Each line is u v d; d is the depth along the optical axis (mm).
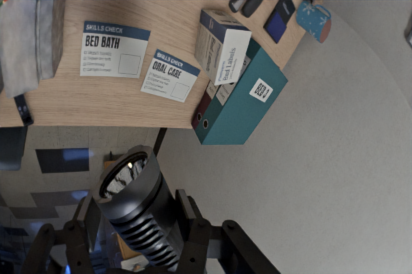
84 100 282
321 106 575
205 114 484
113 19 224
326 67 543
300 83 642
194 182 1201
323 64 552
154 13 267
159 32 301
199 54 368
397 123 293
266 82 469
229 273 83
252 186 842
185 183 1286
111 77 298
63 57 193
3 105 97
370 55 371
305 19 434
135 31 267
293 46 591
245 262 71
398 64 216
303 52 617
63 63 200
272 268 66
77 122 298
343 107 499
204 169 1118
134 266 1005
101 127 1136
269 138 770
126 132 1346
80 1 157
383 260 275
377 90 366
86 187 1413
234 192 931
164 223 103
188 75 423
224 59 309
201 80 465
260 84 458
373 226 361
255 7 311
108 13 210
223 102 435
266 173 782
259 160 812
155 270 60
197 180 1175
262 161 799
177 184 1375
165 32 309
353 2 292
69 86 236
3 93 88
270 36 475
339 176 514
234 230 91
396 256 213
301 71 634
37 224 1076
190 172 1234
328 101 549
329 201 542
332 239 510
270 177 765
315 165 599
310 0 436
